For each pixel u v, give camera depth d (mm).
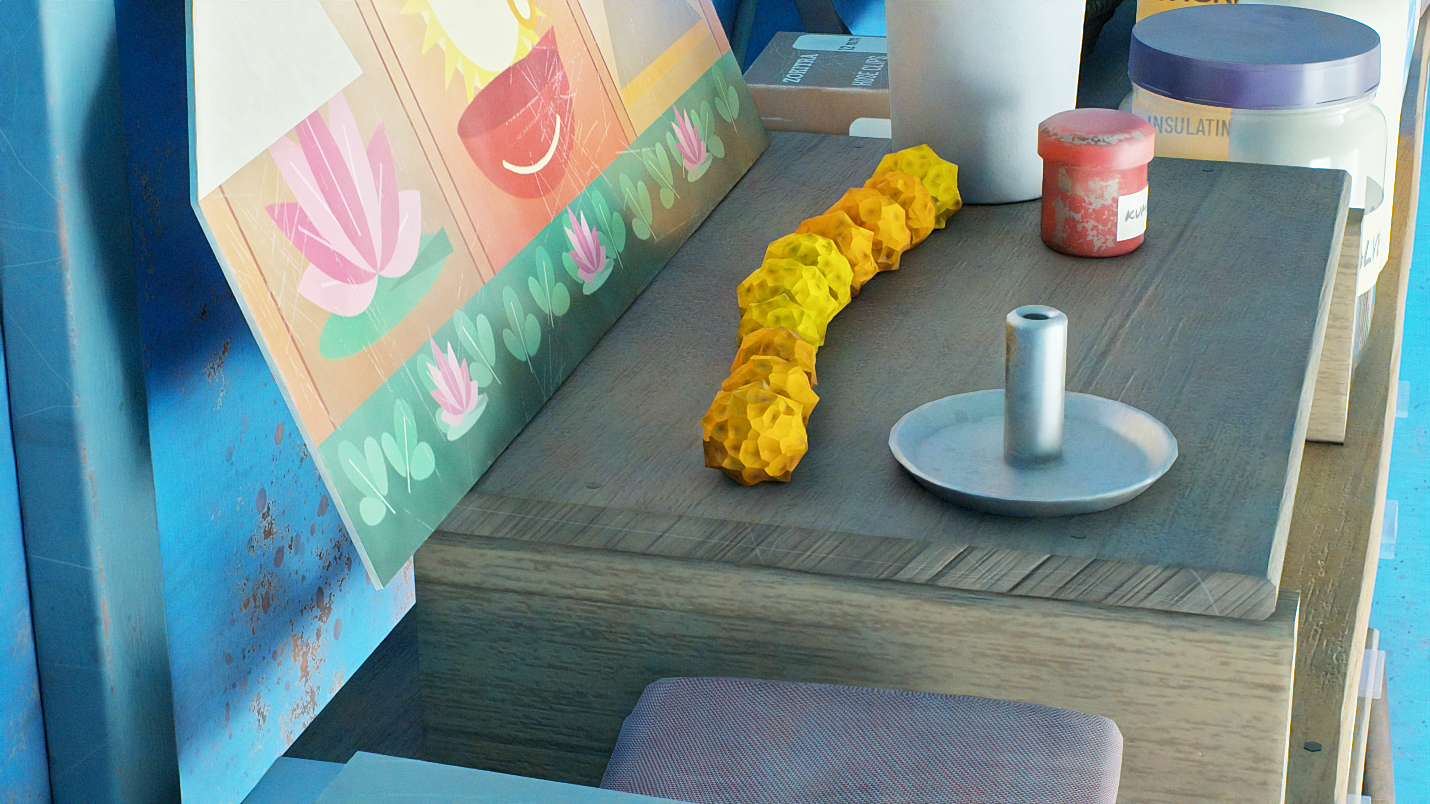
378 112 672
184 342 708
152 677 662
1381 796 1680
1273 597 610
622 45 832
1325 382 899
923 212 816
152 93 677
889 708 618
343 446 610
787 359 694
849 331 759
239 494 750
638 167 815
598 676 668
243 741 767
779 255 761
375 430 625
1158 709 629
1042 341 647
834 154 918
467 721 684
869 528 636
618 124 810
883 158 843
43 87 590
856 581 640
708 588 650
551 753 681
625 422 699
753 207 865
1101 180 803
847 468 669
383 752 725
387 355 641
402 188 672
